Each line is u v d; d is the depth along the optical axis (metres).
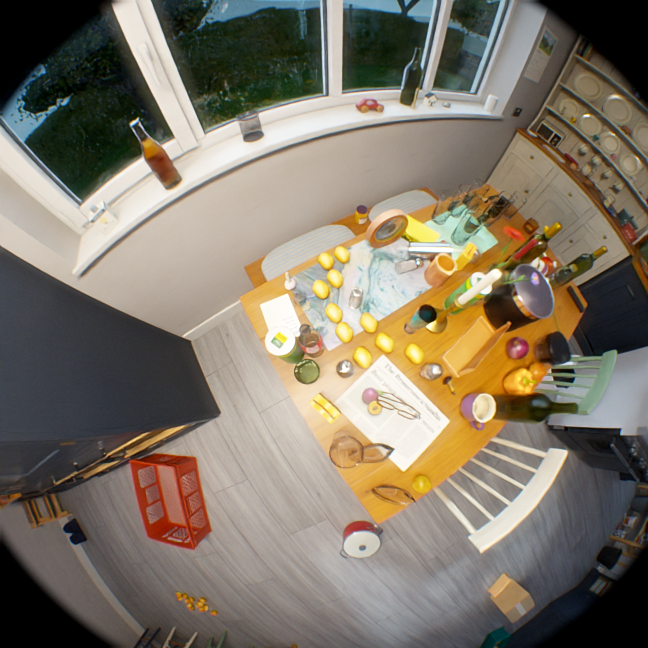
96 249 0.504
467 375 0.604
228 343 1.423
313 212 1.056
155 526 0.879
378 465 0.539
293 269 0.723
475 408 0.567
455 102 0.805
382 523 1.047
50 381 0.324
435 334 0.646
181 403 0.948
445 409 0.578
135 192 0.577
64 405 0.342
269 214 0.916
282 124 0.649
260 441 1.233
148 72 0.252
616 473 0.833
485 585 0.745
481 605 0.651
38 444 0.220
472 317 0.659
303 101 0.640
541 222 1.334
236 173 0.648
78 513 0.899
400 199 1.168
